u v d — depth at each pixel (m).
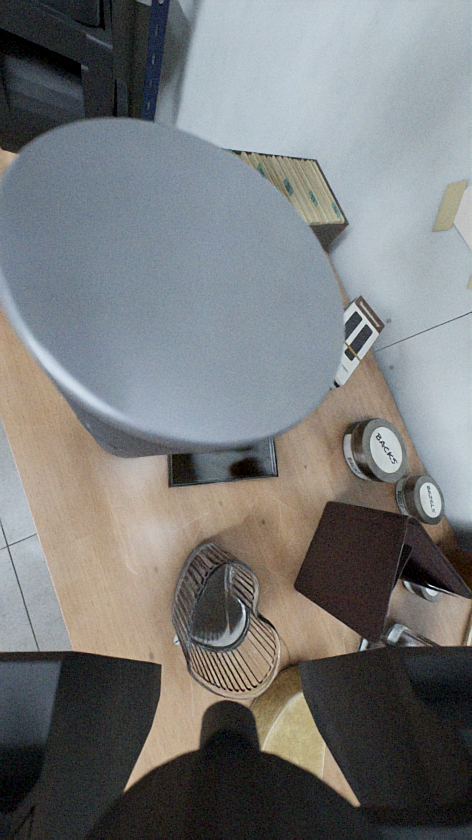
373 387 0.380
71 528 0.201
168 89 0.660
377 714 0.061
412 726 0.051
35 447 0.204
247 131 0.489
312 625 0.259
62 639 0.850
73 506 0.205
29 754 0.050
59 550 0.195
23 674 0.057
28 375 0.213
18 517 0.878
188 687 0.207
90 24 0.108
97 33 0.110
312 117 0.383
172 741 0.195
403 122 0.299
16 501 0.885
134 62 0.761
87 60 0.115
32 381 0.213
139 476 0.228
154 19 0.477
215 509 0.248
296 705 0.210
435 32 0.259
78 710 0.061
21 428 0.203
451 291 0.307
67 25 0.105
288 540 0.270
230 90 0.495
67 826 0.053
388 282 0.361
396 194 0.324
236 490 0.261
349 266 0.400
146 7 0.639
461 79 0.254
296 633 0.251
